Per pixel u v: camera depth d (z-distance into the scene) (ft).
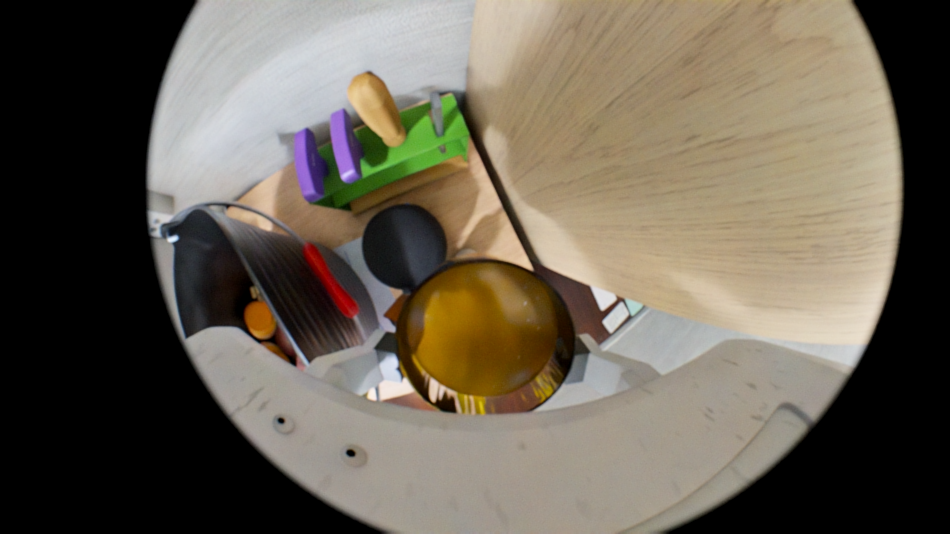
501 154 1.115
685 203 0.309
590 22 0.316
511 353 0.262
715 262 0.274
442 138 0.741
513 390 0.232
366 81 0.369
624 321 4.331
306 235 0.796
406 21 0.616
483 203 1.144
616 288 0.615
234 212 0.569
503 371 0.246
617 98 0.357
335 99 0.758
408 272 0.651
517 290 0.309
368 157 0.646
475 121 1.324
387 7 0.505
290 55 0.386
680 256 0.350
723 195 0.238
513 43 0.568
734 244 0.234
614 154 0.427
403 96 1.072
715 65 0.178
